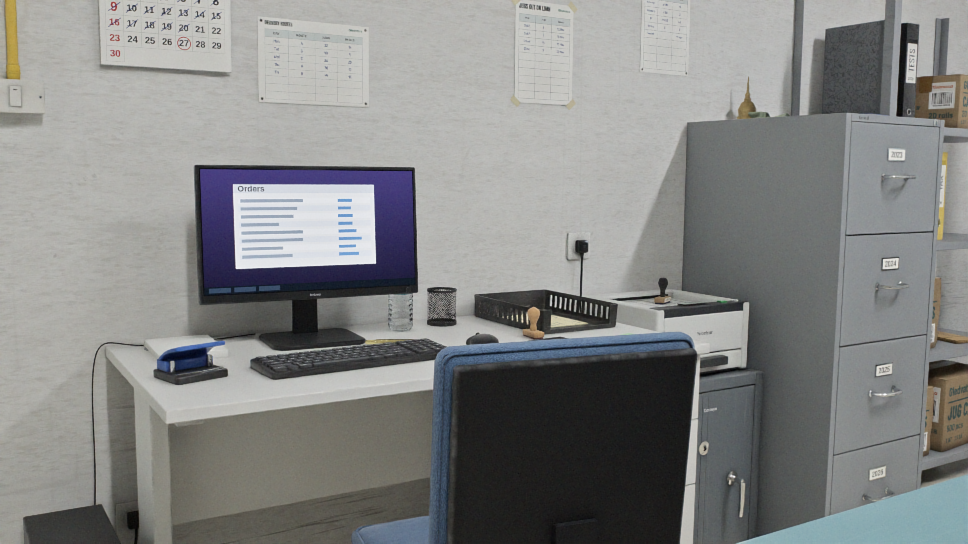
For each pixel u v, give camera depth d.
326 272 2.151
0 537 2.020
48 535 1.904
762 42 3.133
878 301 2.609
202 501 2.090
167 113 2.120
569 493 1.335
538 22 2.636
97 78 2.033
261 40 2.217
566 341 1.323
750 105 3.012
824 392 2.559
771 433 2.733
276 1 2.229
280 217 2.096
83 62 2.014
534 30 2.632
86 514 2.025
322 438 2.233
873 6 3.429
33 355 2.020
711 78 3.022
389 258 2.224
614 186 2.849
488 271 2.633
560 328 2.375
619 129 2.837
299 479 2.211
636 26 2.832
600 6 2.751
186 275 2.181
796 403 2.646
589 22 2.735
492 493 1.287
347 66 2.341
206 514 2.098
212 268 2.028
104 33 2.016
